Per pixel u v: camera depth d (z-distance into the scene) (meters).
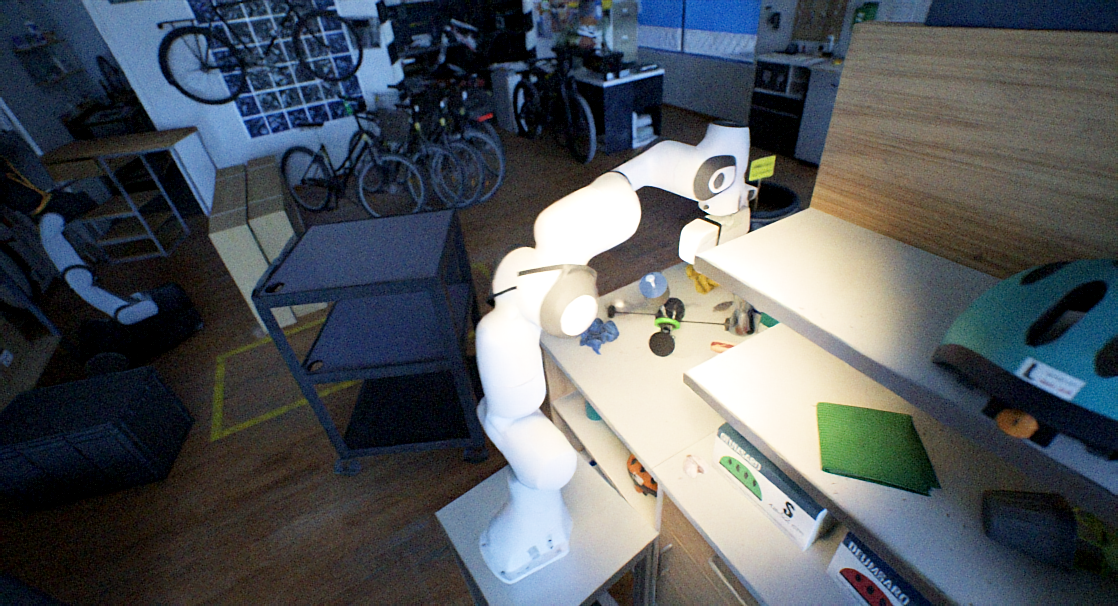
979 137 0.678
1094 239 0.614
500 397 0.816
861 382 0.948
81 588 1.962
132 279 4.111
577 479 1.236
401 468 2.280
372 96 5.385
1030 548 0.642
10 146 2.619
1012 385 0.476
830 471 0.796
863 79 0.784
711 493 1.097
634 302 1.710
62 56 6.123
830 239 0.848
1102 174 0.589
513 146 5.979
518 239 4.008
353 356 1.945
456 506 1.206
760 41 5.069
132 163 6.434
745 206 1.068
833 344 0.649
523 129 6.162
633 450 1.223
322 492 2.213
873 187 0.830
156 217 4.538
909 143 0.757
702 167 0.874
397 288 1.654
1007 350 0.476
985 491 0.699
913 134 0.748
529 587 1.033
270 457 2.407
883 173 0.807
